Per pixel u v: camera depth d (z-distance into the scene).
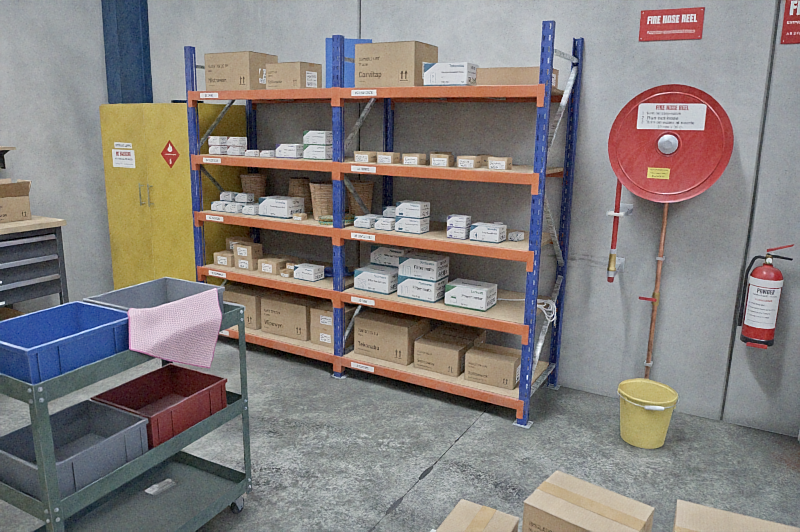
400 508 2.433
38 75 4.302
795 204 2.864
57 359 1.625
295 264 3.905
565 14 3.231
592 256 3.396
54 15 4.344
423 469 2.716
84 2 4.528
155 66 4.857
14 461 1.674
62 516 1.614
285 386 3.553
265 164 3.674
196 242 4.103
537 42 3.332
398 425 3.116
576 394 3.515
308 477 2.636
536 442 2.968
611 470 2.728
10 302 3.592
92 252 4.857
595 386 3.523
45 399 1.535
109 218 4.659
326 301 4.046
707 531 1.349
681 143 2.829
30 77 4.254
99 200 4.855
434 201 3.827
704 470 2.732
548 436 3.027
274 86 3.648
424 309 3.299
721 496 2.534
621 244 3.305
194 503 2.249
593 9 3.157
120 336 1.805
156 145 4.241
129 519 2.145
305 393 3.466
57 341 1.613
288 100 4.125
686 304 3.193
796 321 2.949
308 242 4.394
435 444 2.934
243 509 2.403
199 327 2.005
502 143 3.538
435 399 3.422
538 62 3.349
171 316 1.942
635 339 3.360
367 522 2.341
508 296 3.535
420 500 2.488
